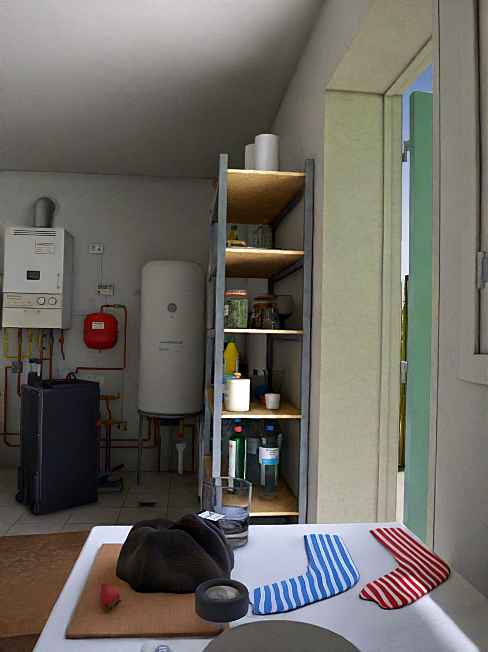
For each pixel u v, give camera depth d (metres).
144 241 4.470
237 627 0.502
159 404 3.915
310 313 2.123
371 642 0.563
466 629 0.588
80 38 2.333
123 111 3.139
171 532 0.689
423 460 1.938
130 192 4.466
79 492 3.446
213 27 2.235
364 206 1.989
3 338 4.338
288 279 2.651
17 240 4.027
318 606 0.640
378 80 1.899
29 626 1.296
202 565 0.670
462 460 0.933
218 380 2.081
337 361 1.967
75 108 3.101
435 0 1.065
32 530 3.024
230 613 0.551
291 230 2.603
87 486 3.486
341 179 1.983
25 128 3.423
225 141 3.614
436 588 0.689
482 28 0.890
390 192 1.988
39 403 3.301
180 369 3.936
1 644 1.636
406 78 1.851
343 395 1.966
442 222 1.033
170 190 4.500
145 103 3.022
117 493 3.785
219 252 2.092
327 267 1.970
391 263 1.995
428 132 1.966
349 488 1.962
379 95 2.005
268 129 3.380
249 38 2.316
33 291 4.031
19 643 1.647
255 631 0.496
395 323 1.992
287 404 2.429
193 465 4.416
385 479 1.964
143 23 2.212
